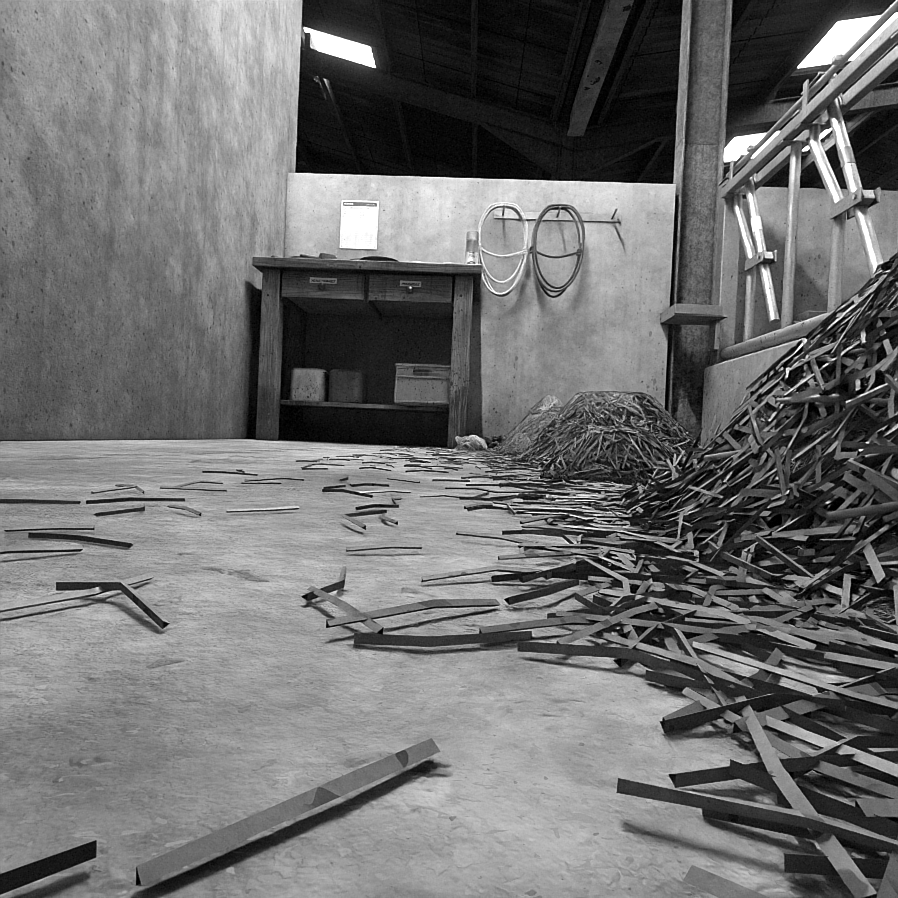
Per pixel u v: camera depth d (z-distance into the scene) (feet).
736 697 0.453
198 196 7.760
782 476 1.049
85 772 0.338
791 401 1.180
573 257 11.063
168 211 7.031
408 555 0.985
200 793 0.323
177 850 0.264
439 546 1.078
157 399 6.981
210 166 8.062
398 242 11.183
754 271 9.627
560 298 11.082
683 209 11.180
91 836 0.286
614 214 10.824
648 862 0.286
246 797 0.322
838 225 7.341
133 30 6.172
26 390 4.923
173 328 7.275
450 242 11.146
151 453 3.863
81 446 4.402
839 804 0.312
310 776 0.344
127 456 3.410
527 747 0.388
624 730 0.417
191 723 0.399
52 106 5.068
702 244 11.175
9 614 0.601
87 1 5.447
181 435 7.602
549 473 3.012
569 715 0.436
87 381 5.697
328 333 11.256
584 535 1.219
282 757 0.363
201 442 6.791
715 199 11.155
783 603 0.716
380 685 0.472
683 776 0.346
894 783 0.353
